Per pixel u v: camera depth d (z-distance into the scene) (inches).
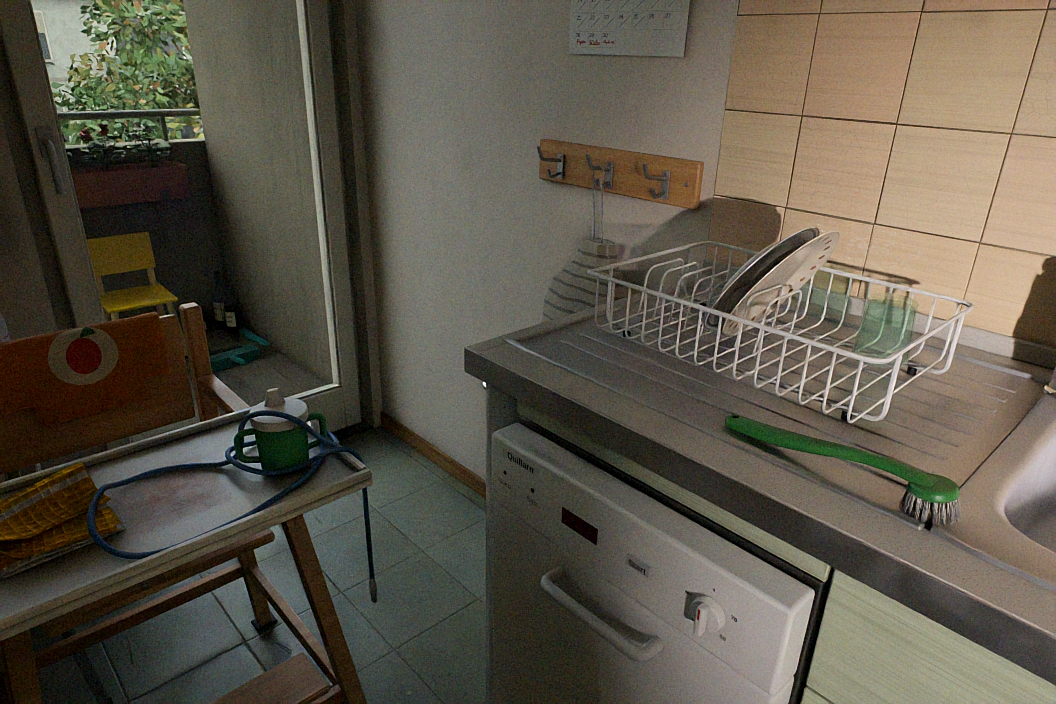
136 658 62.23
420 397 92.15
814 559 26.66
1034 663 20.95
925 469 28.65
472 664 62.60
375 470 91.02
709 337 41.85
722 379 36.41
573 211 62.96
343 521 81.03
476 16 65.86
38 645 63.28
